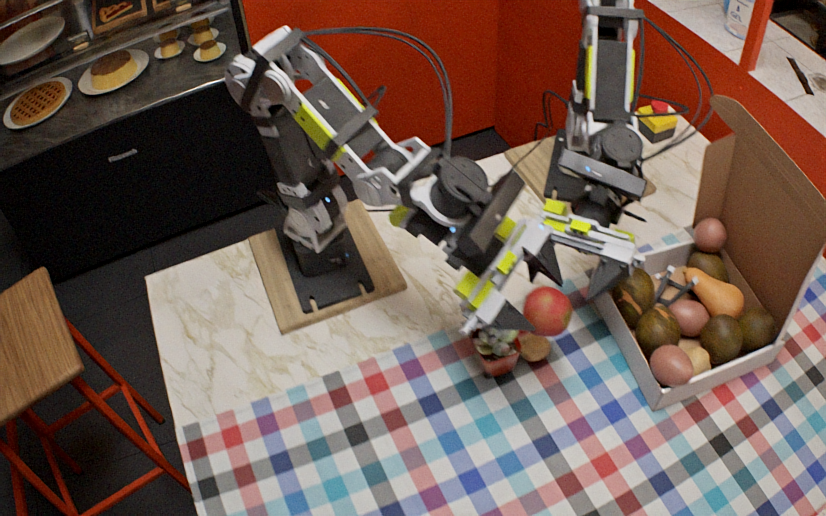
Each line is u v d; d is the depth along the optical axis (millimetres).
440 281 1103
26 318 1089
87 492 1576
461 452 890
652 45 1496
